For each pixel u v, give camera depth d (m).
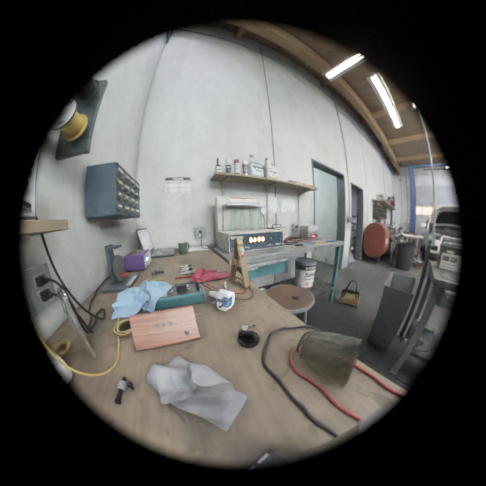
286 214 1.956
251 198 1.450
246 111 1.470
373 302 1.501
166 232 1.351
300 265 1.681
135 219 1.171
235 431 0.097
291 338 0.273
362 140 3.047
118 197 0.611
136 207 0.760
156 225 1.297
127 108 0.618
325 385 0.148
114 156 0.628
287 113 1.733
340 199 2.751
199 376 0.149
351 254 4.197
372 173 3.501
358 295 1.499
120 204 0.550
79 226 0.371
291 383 0.167
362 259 3.536
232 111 1.398
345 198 2.648
